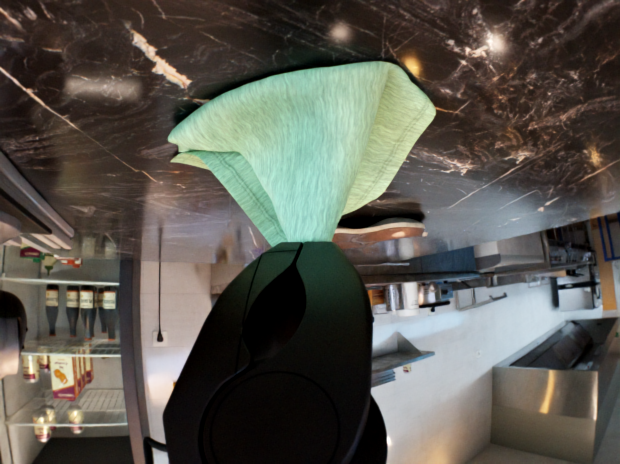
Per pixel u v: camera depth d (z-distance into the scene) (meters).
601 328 3.970
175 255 0.641
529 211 0.404
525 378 2.574
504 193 0.314
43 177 0.194
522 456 2.291
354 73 0.117
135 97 0.128
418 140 0.195
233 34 0.101
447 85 0.135
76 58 0.093
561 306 4.146
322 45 0.110
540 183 0.279
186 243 0.510
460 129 0.178
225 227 0.412
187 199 0.287
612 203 0.365
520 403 2.559
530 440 2.345
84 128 0.144
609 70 0.101
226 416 0.076
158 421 1.344
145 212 0.317
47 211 0.248
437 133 0.185
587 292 3.754
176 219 0.355
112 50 0.095
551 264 2.456
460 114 0.161
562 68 0.109
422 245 0.689
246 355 0.093
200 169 0.222
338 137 0.137
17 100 0.105
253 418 0.075
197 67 0.116
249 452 0.067
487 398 2.833
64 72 0.099
